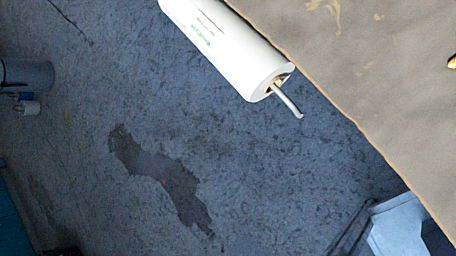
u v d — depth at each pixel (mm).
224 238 1138
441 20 164
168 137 1315
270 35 255
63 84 1895
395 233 625
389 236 635
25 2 2210
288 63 324
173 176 1307
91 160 1731
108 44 1564
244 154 1063
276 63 320
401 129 188
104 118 1623
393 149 193
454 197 164
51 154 2055
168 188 1331
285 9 243
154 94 1358
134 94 1450
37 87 1934
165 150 1332
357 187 802
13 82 1808
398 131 190
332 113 845
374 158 767
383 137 197
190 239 1257
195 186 1226
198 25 379
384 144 197
